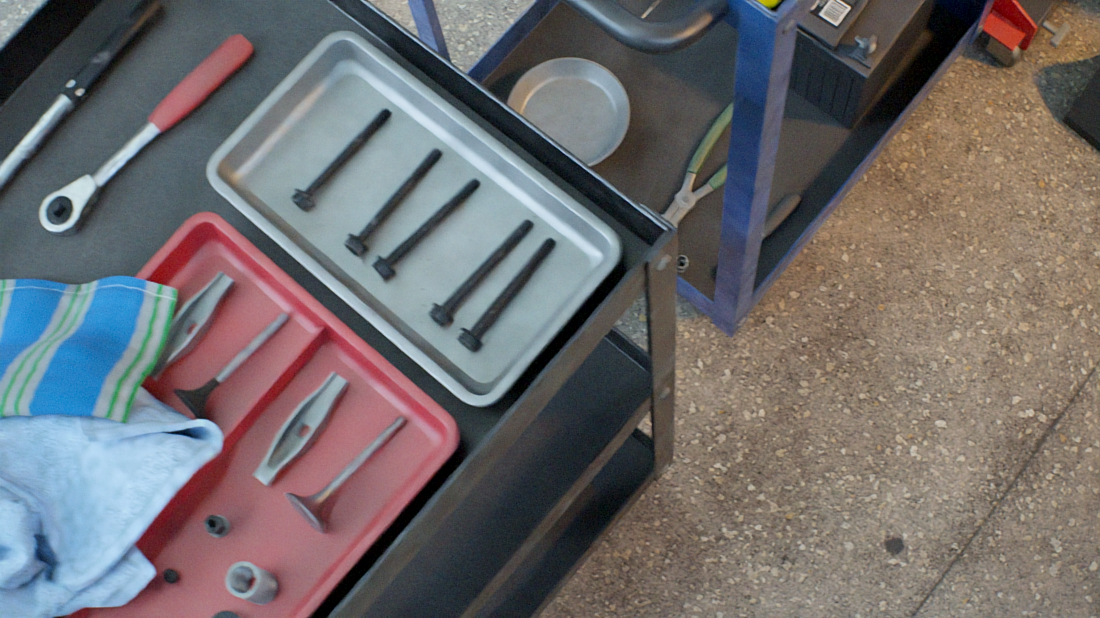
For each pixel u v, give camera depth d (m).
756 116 1.074
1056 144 1.796
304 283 0.953
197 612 0.885
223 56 0.997
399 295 0.942
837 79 1.599
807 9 0.979
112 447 0.877
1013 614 1.617
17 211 0.987
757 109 1.062
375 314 0.911
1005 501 1.660
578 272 0.938
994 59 1.837
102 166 0.993
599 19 0.943
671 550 1.674
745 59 1.007
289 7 1.021
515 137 0.966
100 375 0.886
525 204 0.955
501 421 0.862
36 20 0.987
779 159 1.683
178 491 0.892
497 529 1.232
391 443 0.911
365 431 0.915
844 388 1.719
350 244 0.939
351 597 0.836
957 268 1.755
